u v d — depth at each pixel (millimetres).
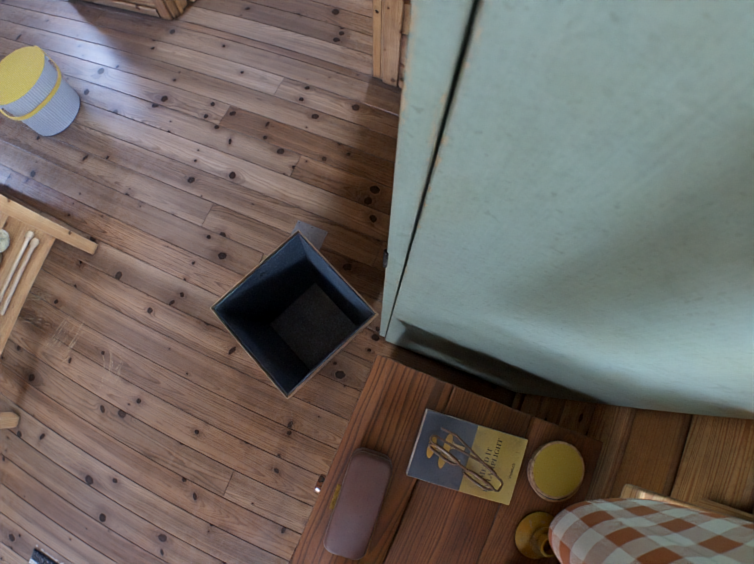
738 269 156
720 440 445
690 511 237
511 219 206
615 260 199
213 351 1252
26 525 1089
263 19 1565
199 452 1179
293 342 1262
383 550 600
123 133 1430
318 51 1527
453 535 607
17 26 1575
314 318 1281
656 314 240
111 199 1366
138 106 1459
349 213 1369
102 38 1544
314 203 1375
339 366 1251
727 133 100
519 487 627
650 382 417
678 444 520
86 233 1335
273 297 1163
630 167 133
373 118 1457
